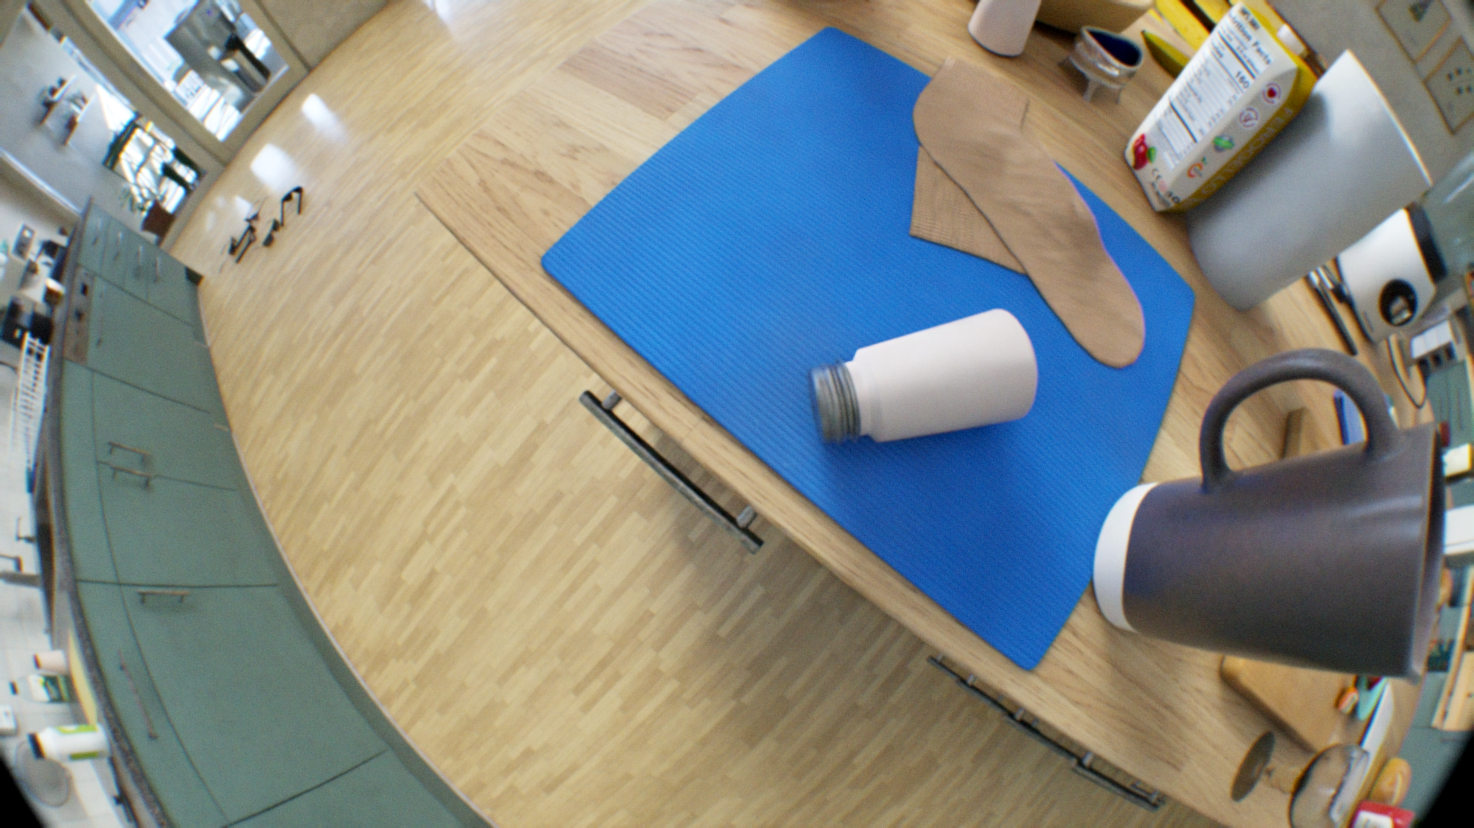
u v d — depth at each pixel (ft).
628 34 1.143
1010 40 1.023
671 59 1.094
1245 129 0.541
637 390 0.834
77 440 1.227
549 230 0.943
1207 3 2.142
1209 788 0.446
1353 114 0.254
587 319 0.878
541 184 0.983
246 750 1.311
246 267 4.718
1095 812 2.411
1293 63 0.332
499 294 4.259
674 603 3.419
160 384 2.764
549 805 2.835
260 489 3.726
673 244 0.907
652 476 3.720
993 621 0.678
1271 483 0.351
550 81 1.096
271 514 3.640
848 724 3.055
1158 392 0.778
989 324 0.665
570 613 3.404
